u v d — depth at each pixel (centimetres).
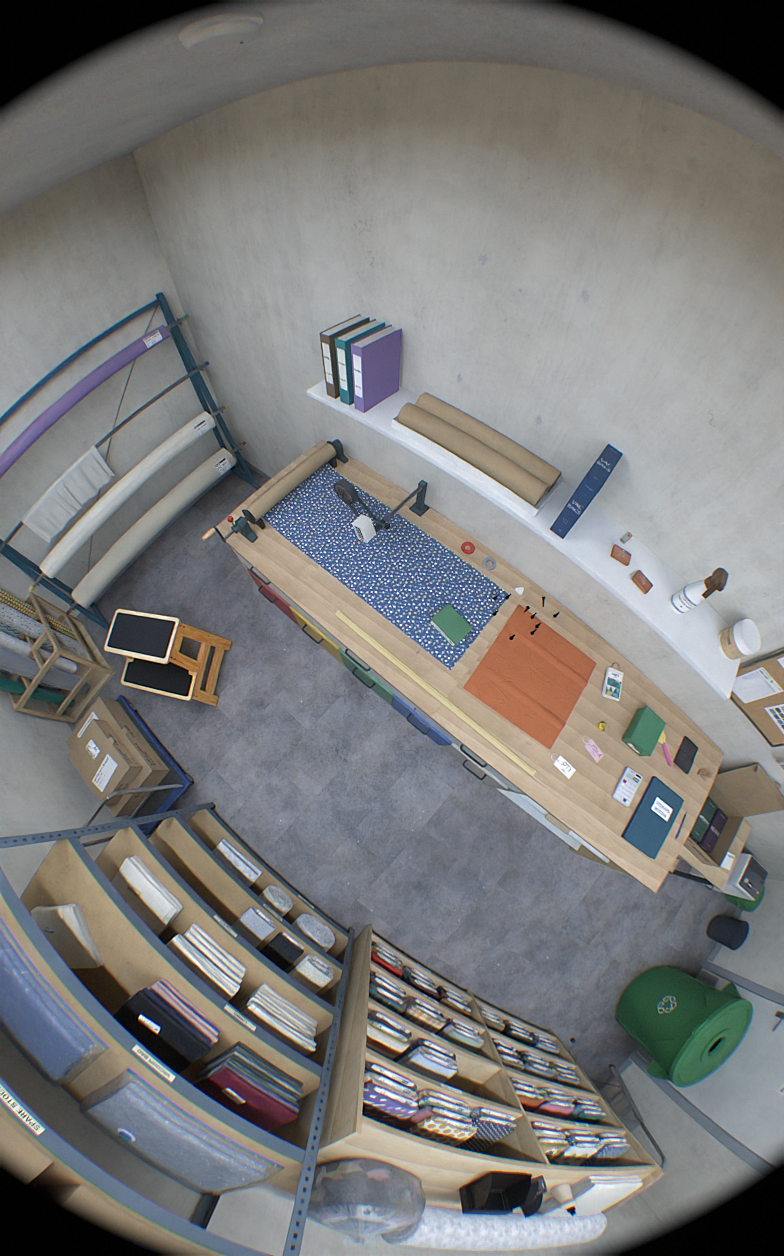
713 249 27.5
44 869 78.8
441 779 215.3
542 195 39.3
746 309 32.5
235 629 242.3
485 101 21.2
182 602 247.8
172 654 179.6
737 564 77.7
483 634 149.5
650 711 132.5
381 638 148.0
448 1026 121.8
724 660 89.3
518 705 140.4
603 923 182.3
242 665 234.6
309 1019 95.1
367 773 215.7
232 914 142.0
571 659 146.8
